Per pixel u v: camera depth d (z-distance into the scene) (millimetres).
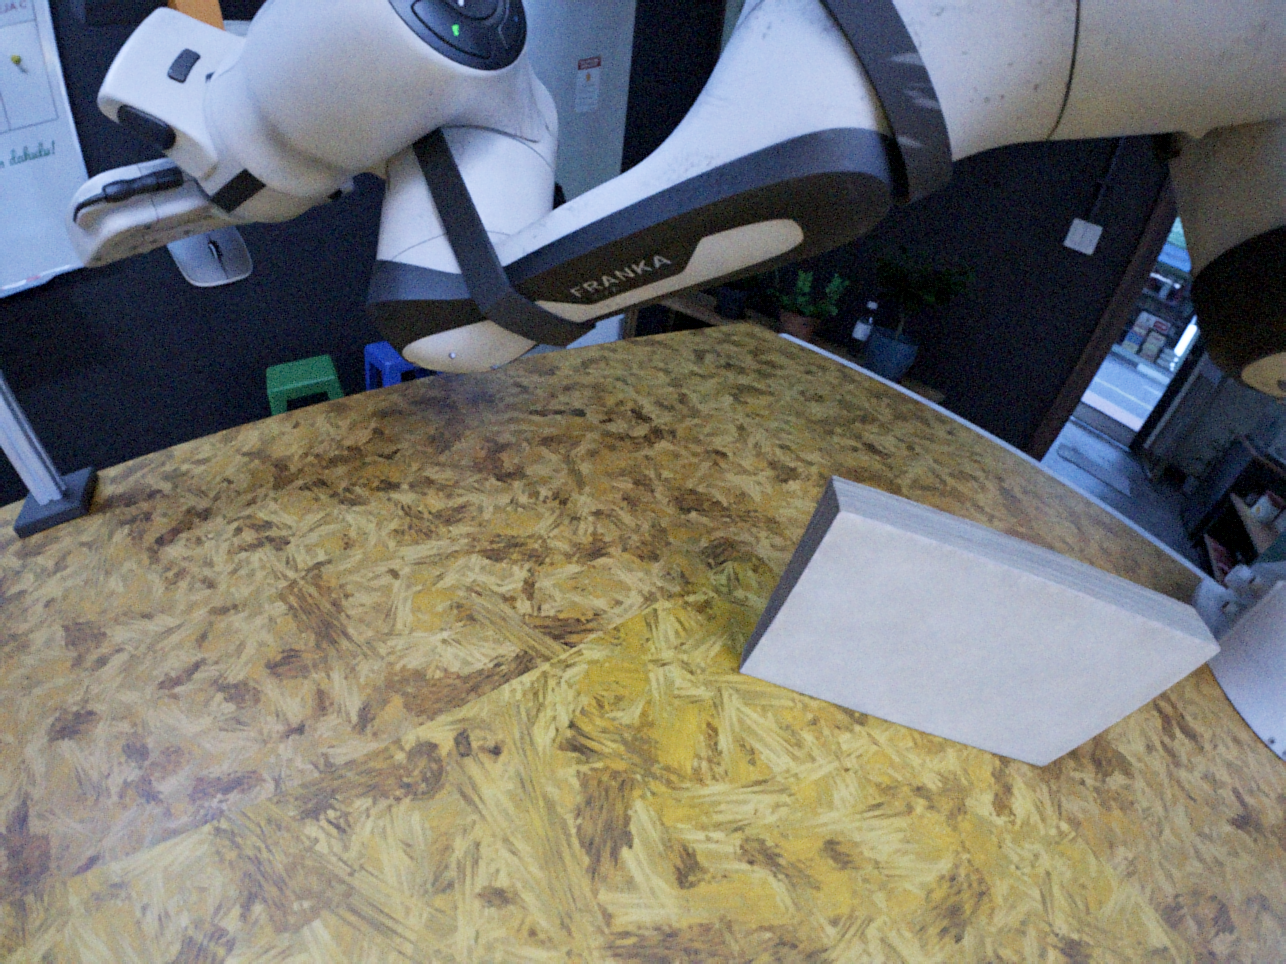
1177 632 101
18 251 986
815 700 203
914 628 155
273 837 148
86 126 924
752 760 181
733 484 340
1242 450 1590
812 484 347
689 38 1564
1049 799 156
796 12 85
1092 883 122
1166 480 2538
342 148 164
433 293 196
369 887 140
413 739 184
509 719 194
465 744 184
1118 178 715
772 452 380
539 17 2138
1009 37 65
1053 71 66
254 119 154
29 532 259
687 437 389
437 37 118
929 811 158
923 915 128
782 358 573
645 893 143
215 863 137
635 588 258
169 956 110
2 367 1133
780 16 88
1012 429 1236
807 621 177
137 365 1442
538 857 152
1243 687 170
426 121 157
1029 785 163
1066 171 819
